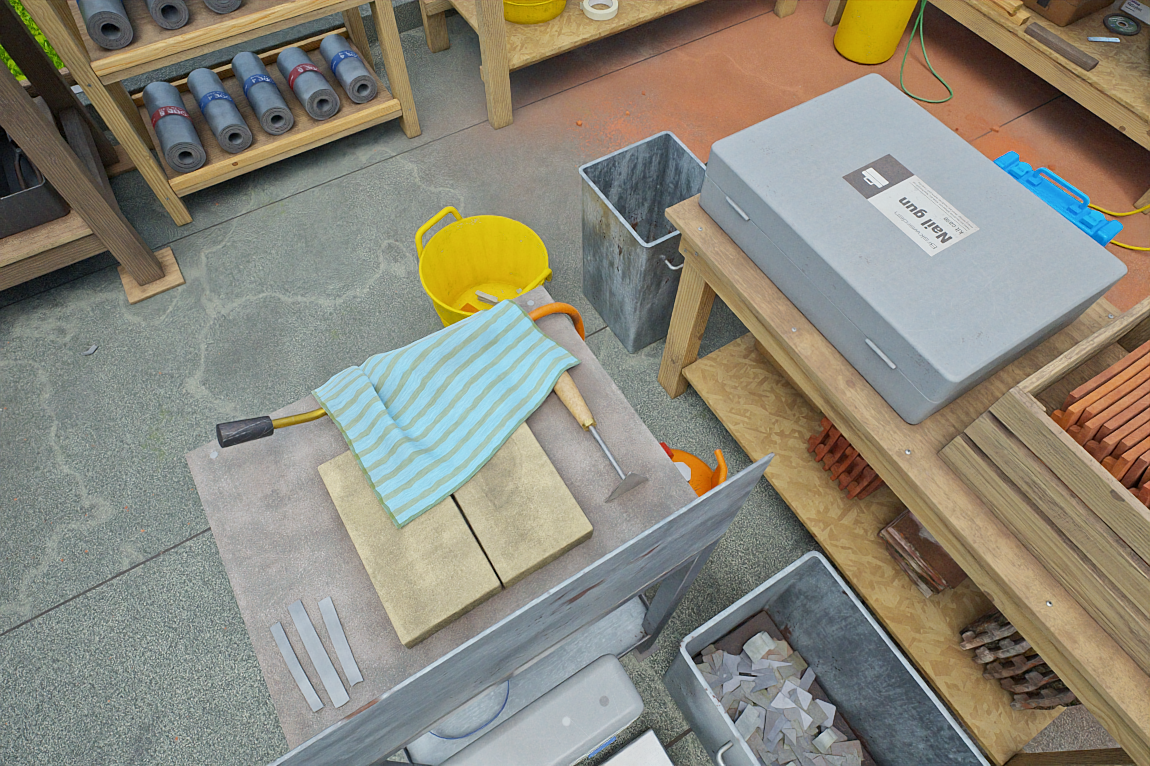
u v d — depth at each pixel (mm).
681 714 1414
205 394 1777
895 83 2470
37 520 1600
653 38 2583
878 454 1091
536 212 2120
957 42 2601
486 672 639
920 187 1135
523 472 789
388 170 2202
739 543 1599
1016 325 995
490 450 798
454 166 2215
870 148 1182
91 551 1565
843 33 2486
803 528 1620
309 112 2091
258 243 2037
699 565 884
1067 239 1082
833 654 1296
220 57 2242
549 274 1650
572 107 2372
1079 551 901
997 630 1220
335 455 830
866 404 1084
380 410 799
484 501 770
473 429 812
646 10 2296
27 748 1362
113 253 1811
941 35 2621
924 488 1013
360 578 756
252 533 780
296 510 794
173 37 1690
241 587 749
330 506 797
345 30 2331
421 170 2203
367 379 823
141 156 1847
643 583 745
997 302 1016
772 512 1638
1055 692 1171
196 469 818
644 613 1316
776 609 1434
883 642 1118
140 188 2145
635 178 1702
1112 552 846
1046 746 1394
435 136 2289
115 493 1637
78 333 1865
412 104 2181
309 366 1825
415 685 519
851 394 1093
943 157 1173
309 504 798
